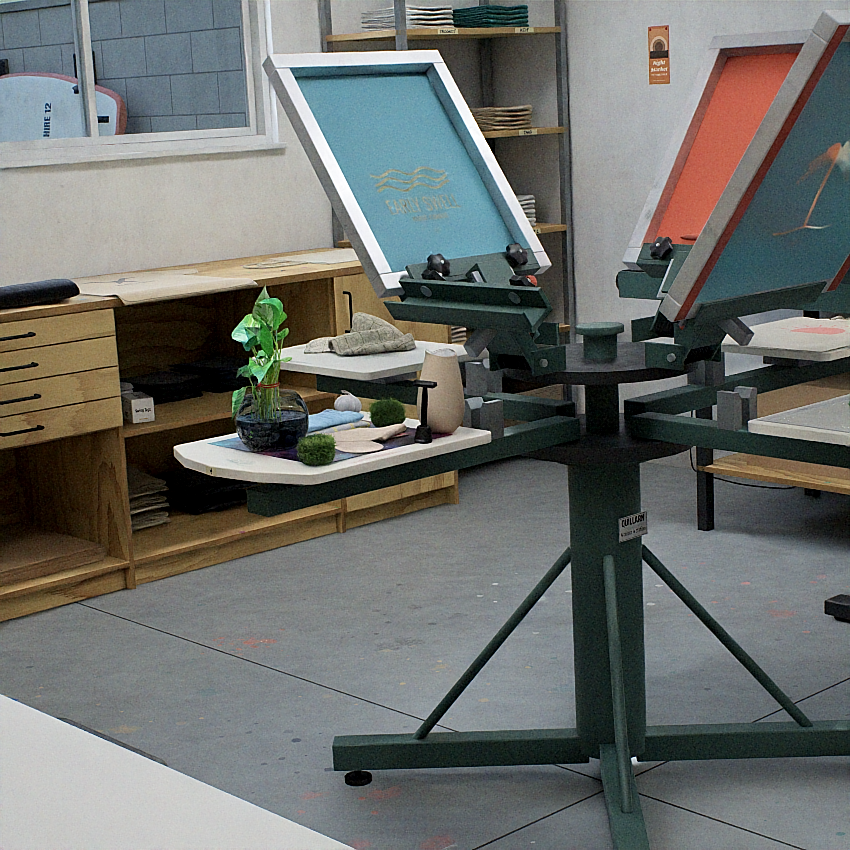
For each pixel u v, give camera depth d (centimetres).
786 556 534.2
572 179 681.5
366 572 538.8
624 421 366.7
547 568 533.5
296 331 588.9
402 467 317.3
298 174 645.2
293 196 644.7
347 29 653.7
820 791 358.8
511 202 399.4
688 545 552.1
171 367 611.1
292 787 373.9
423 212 386.3
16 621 505.3
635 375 337.2
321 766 384.8
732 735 367.5
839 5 581.4
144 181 599.6
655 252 383.2
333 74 392.0
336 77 392.6
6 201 564.5
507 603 499.4
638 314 668.0
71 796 140.0
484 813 355.7
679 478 645.2
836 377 551.4
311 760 388.5
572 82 673.3
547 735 370.9
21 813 137.2
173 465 616.2
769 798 356.5
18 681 452.2
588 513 355.8
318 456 285.7
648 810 353.4
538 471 668.3
